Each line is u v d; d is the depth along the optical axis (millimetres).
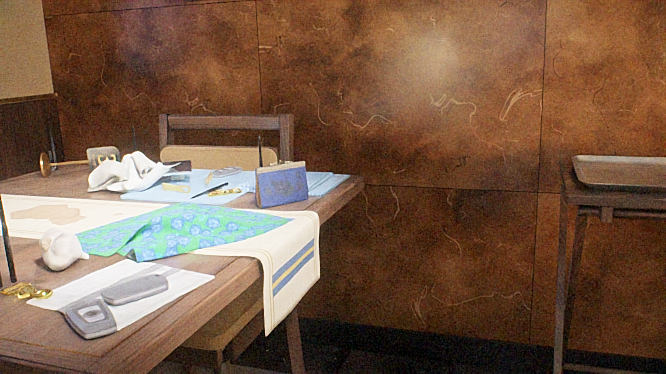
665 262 1655
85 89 2172
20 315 670
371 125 1845
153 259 837
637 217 1203
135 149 1382
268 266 846
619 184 1197
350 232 1956
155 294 718
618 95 1593
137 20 2029
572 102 1636
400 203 1875
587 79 1609
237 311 1300
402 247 1909
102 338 610
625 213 1207
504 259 1807
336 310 2045
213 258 841
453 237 1844
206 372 1928
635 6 1528
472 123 1741
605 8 1552
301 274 989
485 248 1819
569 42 1602
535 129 1686
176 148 1618
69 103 2212
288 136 1554
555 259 1756
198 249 878
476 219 1806
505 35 1652
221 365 1247
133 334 617
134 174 1260
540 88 1655
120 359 566
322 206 1102
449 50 1712
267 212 1068
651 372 1727
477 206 1796
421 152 1813
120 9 2041
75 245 816
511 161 1730
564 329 1518
